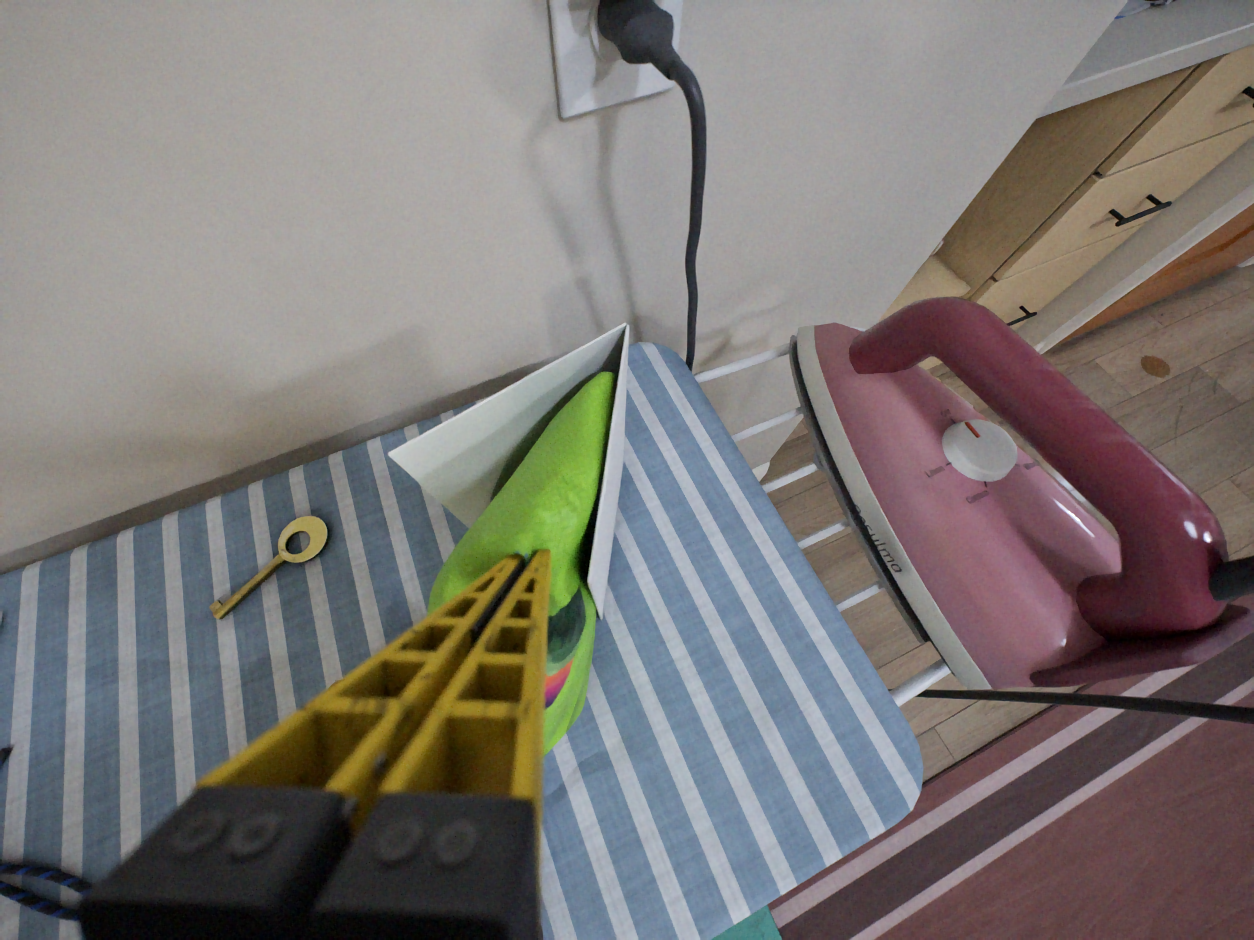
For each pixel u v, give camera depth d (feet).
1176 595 0.679
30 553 1.215
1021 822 3.184
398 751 0.220
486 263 1.035
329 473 1.153
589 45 0.745
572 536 0.536
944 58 1.084
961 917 2.986
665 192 1.074
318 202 0.791
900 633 3.690
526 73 0.757
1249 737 3.388
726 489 1.134
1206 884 3.055
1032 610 0.823
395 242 0.906
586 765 0.904
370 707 0.231
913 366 1.019
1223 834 3.160
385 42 0.654
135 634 1.002
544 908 0.818
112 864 0.845
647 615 1.016
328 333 1.019
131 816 0.873
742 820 0.868
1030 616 0.823
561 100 0.799
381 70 0.678
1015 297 3.552
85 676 0.970
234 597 1.010
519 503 0.536
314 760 0.228
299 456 1.328
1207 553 0.650
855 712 0.940
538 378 0.653
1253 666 3.577
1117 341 4.837
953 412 0.972
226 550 1.075
